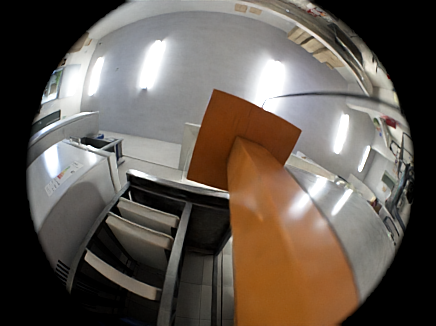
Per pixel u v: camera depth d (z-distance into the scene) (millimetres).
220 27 1270
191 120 2389
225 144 397
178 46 1513
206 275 653
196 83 2005
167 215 411
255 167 184
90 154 347
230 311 417
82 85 1310
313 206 139
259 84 1991
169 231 402
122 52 1264
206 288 561
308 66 1581
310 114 2199
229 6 701
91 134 1189
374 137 1985
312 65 1536
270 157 289
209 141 392
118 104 2044
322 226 102
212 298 465
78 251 120
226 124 365
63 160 218
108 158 393
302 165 1703
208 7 766
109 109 2061
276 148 400
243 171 224
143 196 572
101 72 1392
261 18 942
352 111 1881
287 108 2198
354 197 460
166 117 2334
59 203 113
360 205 373
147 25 926
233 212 207
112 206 344
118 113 2162
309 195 288
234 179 264
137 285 164
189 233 718
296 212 112
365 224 204
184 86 2024
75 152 304
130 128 2393
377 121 1111
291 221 96
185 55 1657
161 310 129
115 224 288
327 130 2336
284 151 404
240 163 257
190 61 1743
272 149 402
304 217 108
